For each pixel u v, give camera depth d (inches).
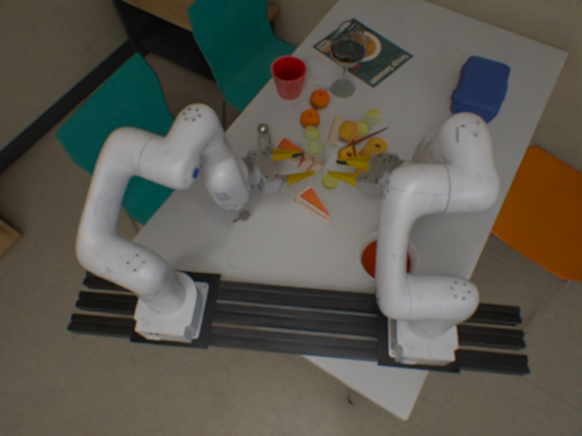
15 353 66.34
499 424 61.26
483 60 51.34
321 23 58.97
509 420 61.49
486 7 58.00
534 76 54.04
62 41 80.26
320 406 62.52
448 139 26.16
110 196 29.59
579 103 61.50
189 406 62.64
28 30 73.66
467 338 37.32
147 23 92.61
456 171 24.87
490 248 74.08
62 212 77.99
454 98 49.31
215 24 61.16
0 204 78.87
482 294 70.25
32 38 74.95
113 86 51.30
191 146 28.15
